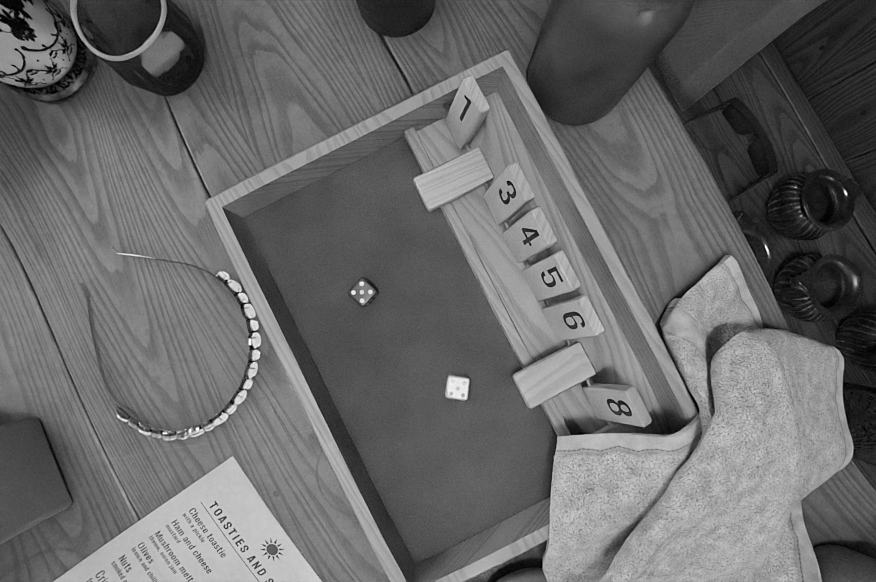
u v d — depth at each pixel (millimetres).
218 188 359
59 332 353
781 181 665
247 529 345
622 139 361
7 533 305
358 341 344
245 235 333
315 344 343
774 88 672
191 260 356
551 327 327
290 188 340
